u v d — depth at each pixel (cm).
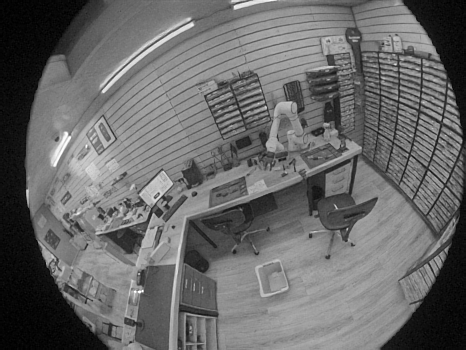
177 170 202.7
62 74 32.8
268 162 135.2
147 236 148.3
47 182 130.3
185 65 135.0
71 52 32.2
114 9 31.0
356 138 211.0
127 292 158.3
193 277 120.5
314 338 73.0
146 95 143.4
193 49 127.1
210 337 94.1
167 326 62.5
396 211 126.0
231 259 179.8
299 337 79.5
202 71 141.9
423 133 78.9
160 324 63.6
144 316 68.6
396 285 68.2
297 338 79.3
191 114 165.5
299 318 96.2
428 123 68.6
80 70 42.8
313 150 164.8
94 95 90.0
